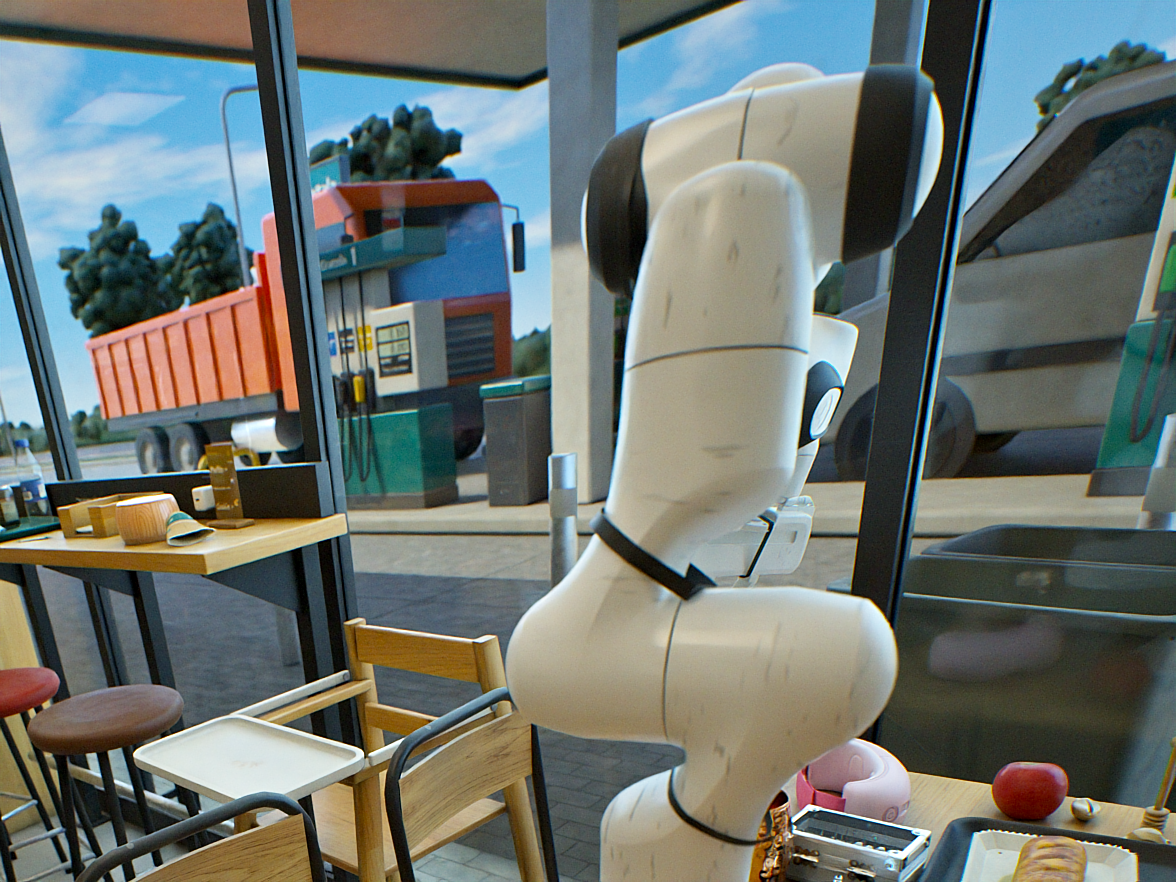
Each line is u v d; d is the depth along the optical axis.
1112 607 1.454
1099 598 1.465
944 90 1.022
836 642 0.563
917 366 1.139
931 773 1.555
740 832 0.656
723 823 0.646
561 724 0.681
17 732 3.302
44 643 3.046
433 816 1.410
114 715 1.905
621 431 0.615
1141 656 1.256
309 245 1.773
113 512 2.137
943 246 1.078
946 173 1.049
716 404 0.558
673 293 0.558
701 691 0.603
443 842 1.639
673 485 0.581
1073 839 0.948
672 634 0.609
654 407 0.579
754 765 0.612
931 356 1.140
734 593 0.609
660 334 0.568
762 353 0.548
